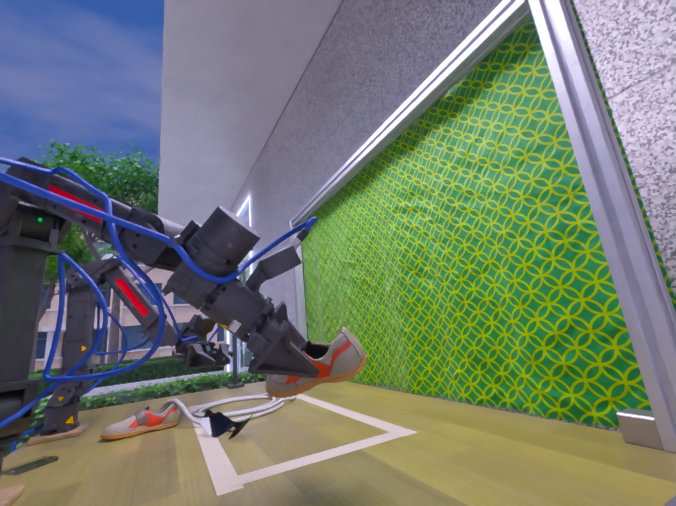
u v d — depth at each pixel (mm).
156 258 355
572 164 525
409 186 876
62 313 465
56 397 731
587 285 502
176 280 350
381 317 980
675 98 628
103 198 392
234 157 3280
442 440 483
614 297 473
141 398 1588
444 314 752
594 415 487
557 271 536
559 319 531
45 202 428
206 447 558
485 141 666
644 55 671
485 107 668
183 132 2820
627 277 418
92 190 390
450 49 1130
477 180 686
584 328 502
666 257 631
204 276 345
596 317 491
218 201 4263
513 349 603
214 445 564
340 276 1203
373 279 1021
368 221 1055
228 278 364
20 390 425
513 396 604
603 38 735
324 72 2017
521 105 599
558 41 506
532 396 564
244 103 2547
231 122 2752
